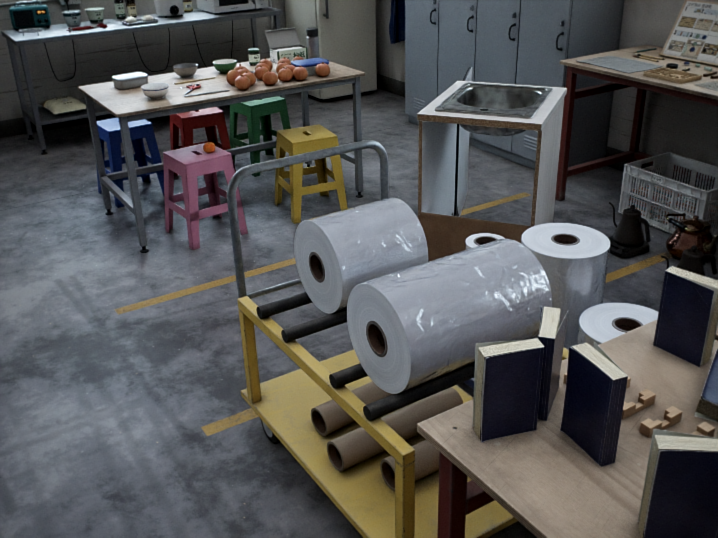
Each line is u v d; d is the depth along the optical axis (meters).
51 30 5.542
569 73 4.225
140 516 2.359
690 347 1.591
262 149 5.029
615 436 1.309
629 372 1.577
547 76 4.687
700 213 3.901
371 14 6.565
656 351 1.644
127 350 3.203
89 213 4.557
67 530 2.315
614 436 1.308
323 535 2.272
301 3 6.504
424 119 3.157
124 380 3.009
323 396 2.594
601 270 2.479
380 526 2.067
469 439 1.403
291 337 2.171
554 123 3.287
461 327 1.846
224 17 5.913
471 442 1.395
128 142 3.794
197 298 3.589
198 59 6.598
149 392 2.934
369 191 4.761
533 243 2.523
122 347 3.225
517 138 5.048
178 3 5.923
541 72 4.720
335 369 2.735
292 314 3.434
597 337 2.285
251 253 4.009
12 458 2.614
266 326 2.270
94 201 4.729
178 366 3.087
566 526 1.210
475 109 3.159
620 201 4.316
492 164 5.148
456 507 1.492
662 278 3.649
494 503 2.132
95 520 2.349
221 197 4.734
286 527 2.303
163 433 2.713
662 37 4.472
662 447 1.100
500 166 5.109
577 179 4.856
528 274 1.962
